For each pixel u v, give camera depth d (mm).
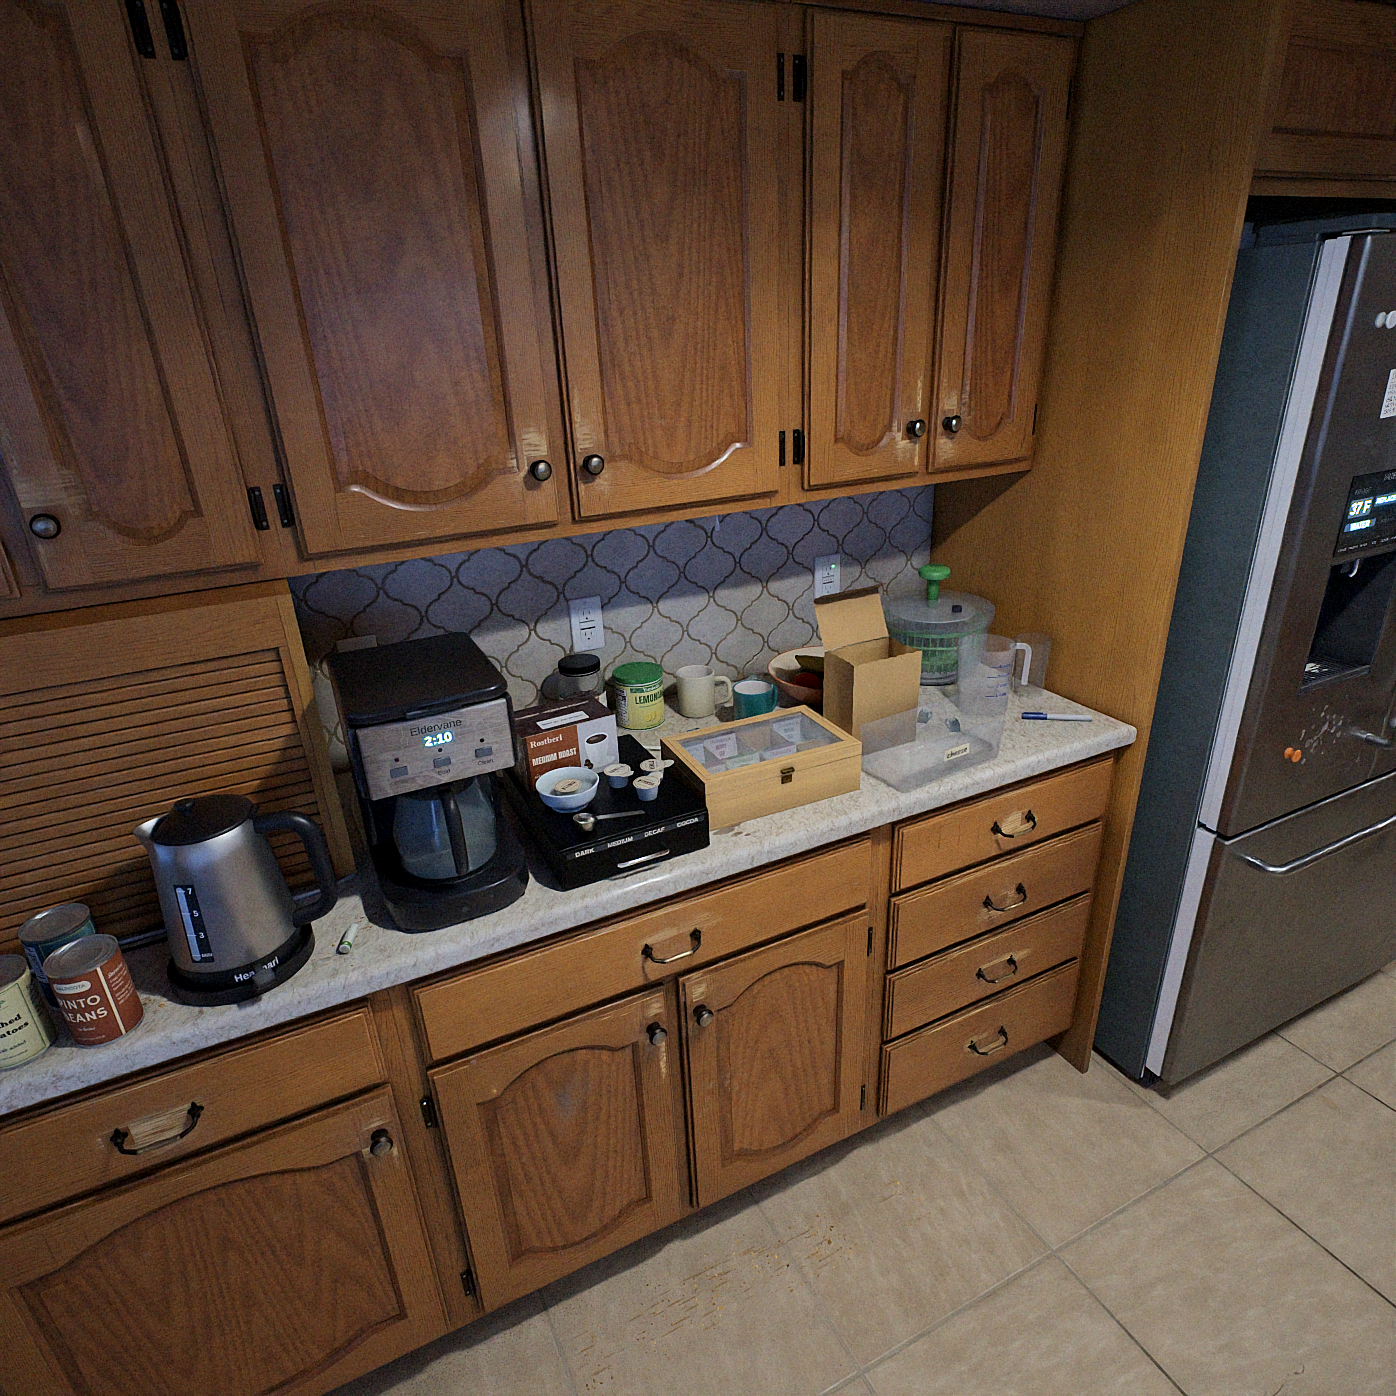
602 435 1377
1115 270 1567
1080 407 1694
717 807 1429
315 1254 1303
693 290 1365
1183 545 1581
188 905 1070
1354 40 1400
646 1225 1614
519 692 1809
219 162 1060
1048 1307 1605
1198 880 1772
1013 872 1741
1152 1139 1918
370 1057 1225
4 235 994
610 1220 1571
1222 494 1553
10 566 1107
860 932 1598
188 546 1178
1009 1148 1913
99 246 1033
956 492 2046
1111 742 1713
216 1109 1147
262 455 1197
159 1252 1185
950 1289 1643
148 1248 1176
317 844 1134
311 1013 1183
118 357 1077
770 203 1369
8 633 1072
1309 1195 1782
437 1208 1401
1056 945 1901
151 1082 1098
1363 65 1433
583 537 1755
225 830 1068
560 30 1163
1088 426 1687
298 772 1281
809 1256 1713
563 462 1385
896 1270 1680
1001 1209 1784
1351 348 1341
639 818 1350
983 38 1432
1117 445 1639
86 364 1065
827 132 1370
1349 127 1470
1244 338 1462
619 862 1304
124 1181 1142
